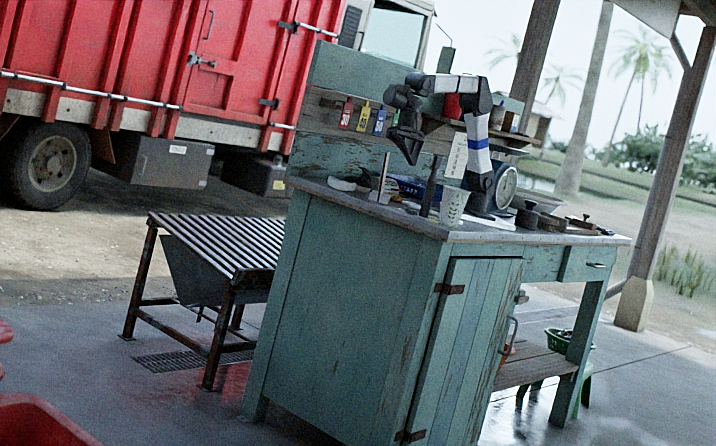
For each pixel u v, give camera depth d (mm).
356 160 3046
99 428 2517
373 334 2561
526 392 3793
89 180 6550
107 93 5128
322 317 2692
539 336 5061
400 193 3059
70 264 4149
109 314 3555
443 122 3247
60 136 5104
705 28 5854
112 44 5134
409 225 2476
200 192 7280
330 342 2660
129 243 4863
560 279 3136
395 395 2482
